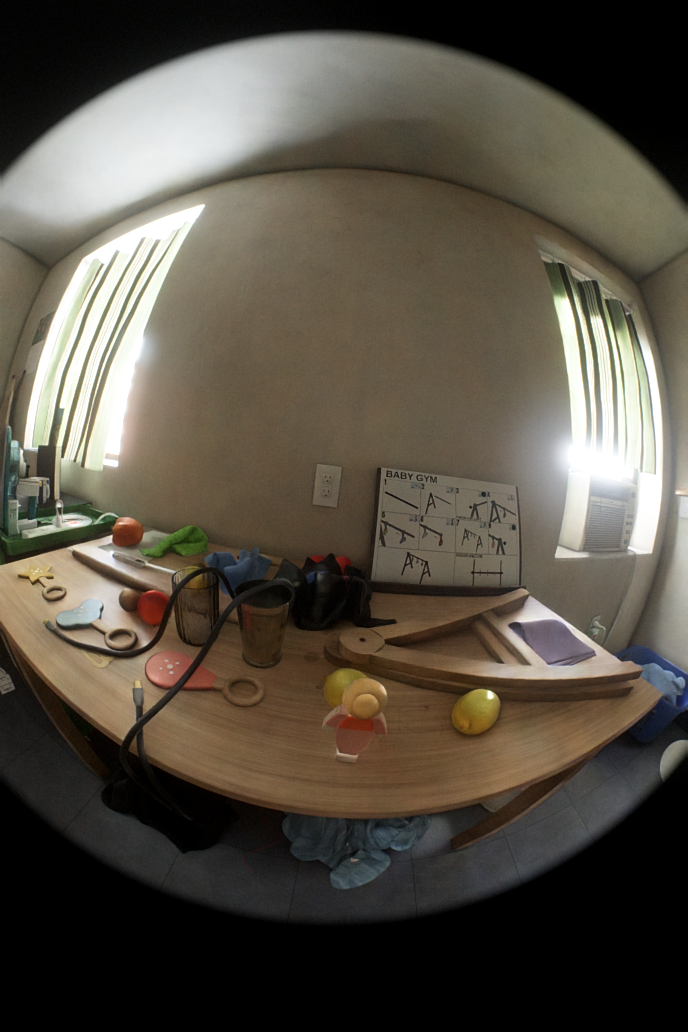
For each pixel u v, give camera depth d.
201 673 0.221
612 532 0.686
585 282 0.647
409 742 0.164
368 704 0.123
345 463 0.697
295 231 0.684
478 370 0.662
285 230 0.686
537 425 0.652
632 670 0.123
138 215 0.735
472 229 0.634
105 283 0.819
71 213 0.450
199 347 0.718
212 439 0.721
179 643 0.271
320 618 0.386
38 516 0.466
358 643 0.301
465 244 0.641
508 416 0.660
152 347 0.731
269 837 0.205
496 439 0.665
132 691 0.162
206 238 0.708
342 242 0.675
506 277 0.636
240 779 0.107
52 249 0.639
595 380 0.725
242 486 0.718
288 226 0.685
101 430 0.736
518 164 0.342
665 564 0.539
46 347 0.817
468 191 0.617
